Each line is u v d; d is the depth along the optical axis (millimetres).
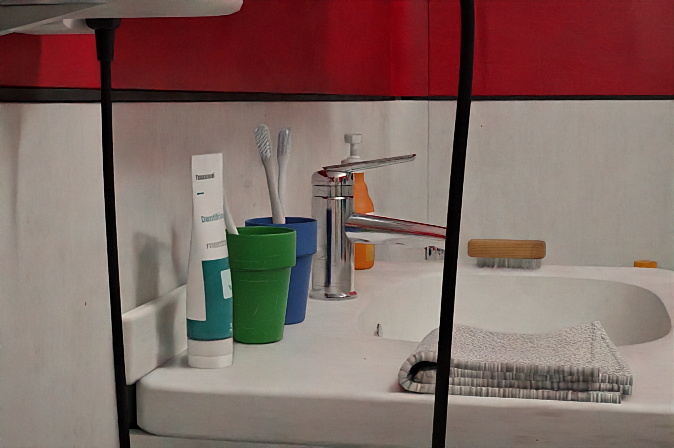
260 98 1275
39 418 758
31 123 739
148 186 946
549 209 2226
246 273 1004
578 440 819
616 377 826
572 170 2211
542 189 2225
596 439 816
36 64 745
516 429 826
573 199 2216
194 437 876
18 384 728
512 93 2218
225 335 929
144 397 886
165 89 983
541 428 823
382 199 2129
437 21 2231
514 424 826
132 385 919
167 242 993
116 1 509
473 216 2254
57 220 779
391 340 1035
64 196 790
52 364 775
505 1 2204
